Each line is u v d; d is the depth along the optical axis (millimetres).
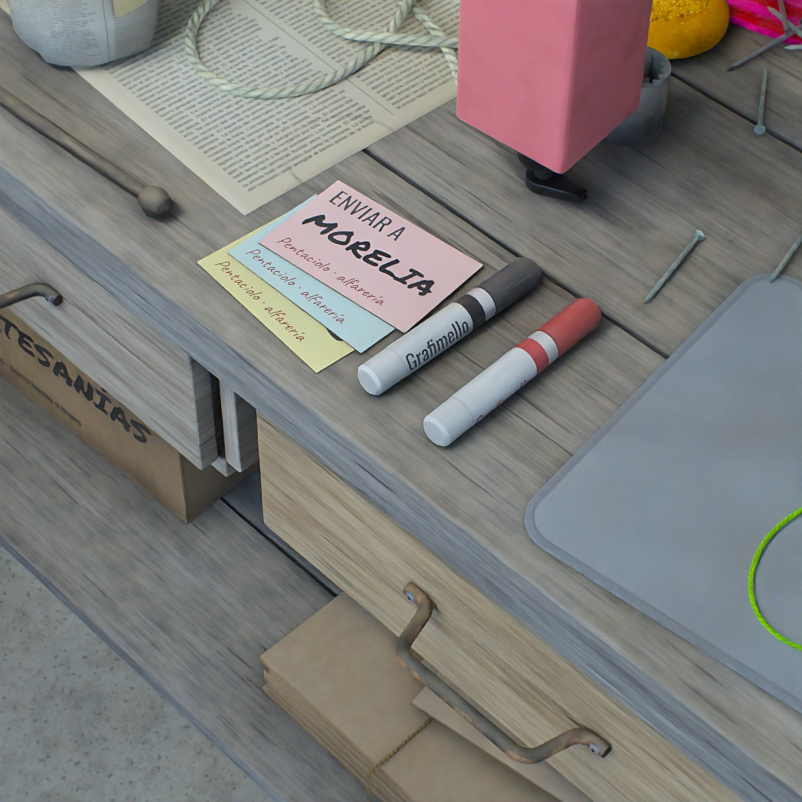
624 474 973
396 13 1210
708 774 967
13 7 1160
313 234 1085
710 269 1078
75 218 1094
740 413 1002
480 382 992
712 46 1195
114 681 1893
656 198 1117
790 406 1006
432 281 1062
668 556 939
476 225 1101
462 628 1081
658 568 934
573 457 980
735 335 1040
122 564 1792
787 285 1067
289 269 1067
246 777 1825
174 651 1729
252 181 1118
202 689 1703
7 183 1131
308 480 1122
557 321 1022
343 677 1645
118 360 1233
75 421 1876
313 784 1641
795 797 860
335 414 1000
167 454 1762
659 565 935
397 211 1104
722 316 1049
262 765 1653
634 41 1028
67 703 1875
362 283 1060
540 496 962
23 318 1315
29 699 1877
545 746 1024
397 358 1003
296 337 1034
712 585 928
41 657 1910
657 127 1146
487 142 1146
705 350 1032
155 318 1083
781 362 1027
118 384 1255
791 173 1134
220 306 1050
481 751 1600
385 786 1605
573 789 1561
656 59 1134
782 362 1027
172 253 1077
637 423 996
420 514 977
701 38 1185
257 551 1806
